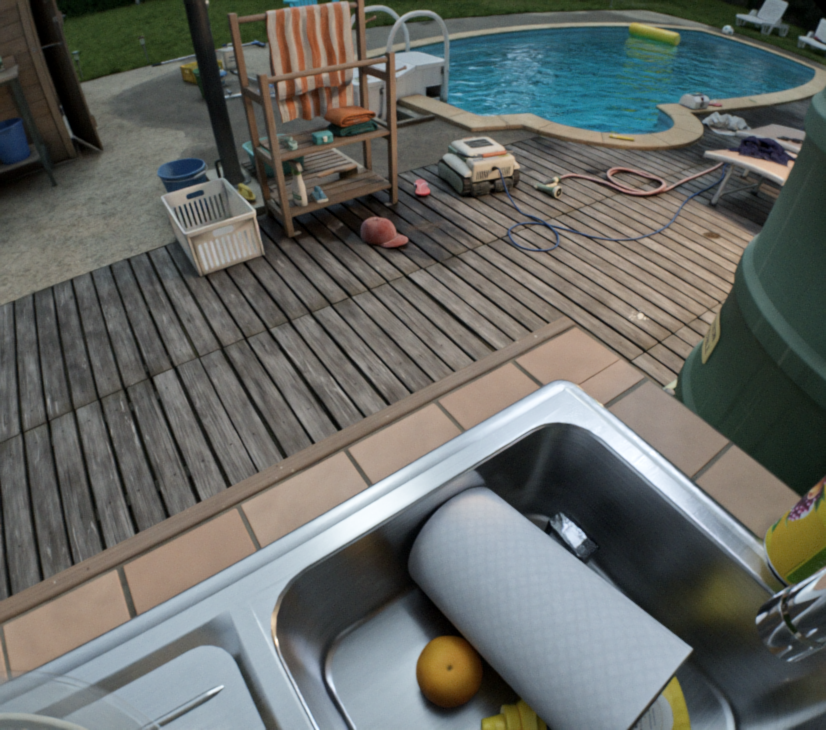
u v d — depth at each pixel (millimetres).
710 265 2311
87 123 3432
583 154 3297
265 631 353
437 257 2357
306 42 2191
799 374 539
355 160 3236
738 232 2556
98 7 12986
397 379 1782
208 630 353
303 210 2461
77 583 377
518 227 2558
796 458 579
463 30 6927
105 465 1517
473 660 426
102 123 4132
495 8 8777
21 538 1326
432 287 2180
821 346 512
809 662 340
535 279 2217
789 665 360
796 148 2683
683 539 426
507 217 2658
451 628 501
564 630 350
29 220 2795
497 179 2847
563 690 331
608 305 2077
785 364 557
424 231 2534
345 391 1743
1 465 1508
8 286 2280
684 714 385
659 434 481
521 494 565
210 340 1942
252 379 1786
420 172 3066
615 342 1909
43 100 3130
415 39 6373
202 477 1488
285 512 426
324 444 477
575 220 2613
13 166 2916
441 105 3987
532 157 3244
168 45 6797
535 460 527
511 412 499
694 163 3251
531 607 370
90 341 1950
